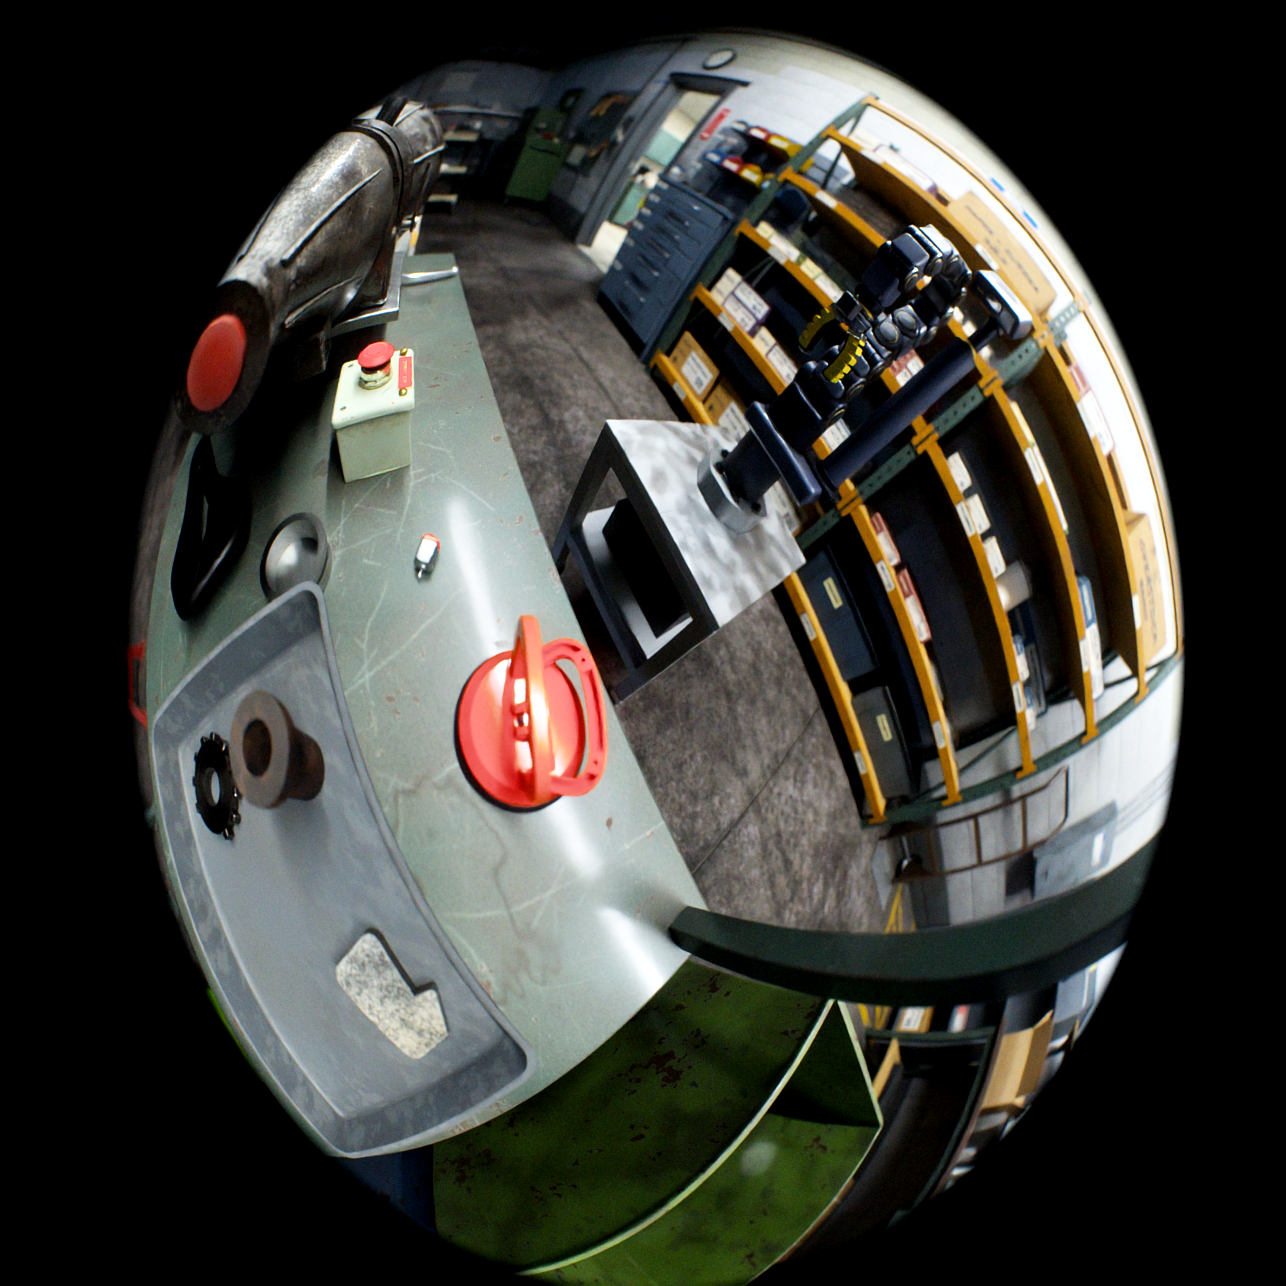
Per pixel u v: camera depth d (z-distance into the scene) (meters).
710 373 1.405
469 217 1.494
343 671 0.187
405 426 0.226
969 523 0.752
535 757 0.174
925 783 1.443
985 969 0.056
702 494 0.615
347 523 0.213
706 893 0.853
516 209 2.044
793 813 1.146
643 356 1.622
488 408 0.344
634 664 0.726
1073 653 0.530
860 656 1.281
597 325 1.592
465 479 0.300
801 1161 0.193
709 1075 0.209
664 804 0.882
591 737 0.244
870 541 1.081
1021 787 0.920
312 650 0.170
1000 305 0.131
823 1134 0.233
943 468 0.773
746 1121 0.138
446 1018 0.139
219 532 0.082
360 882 0.146
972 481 0.844
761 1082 0.174
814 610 1.411
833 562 1.273
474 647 0.261
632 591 0.770
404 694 0.215
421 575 0.249
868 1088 0.194
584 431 1.191
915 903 1.550
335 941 0.113
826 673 1.383
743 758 1.092
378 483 0.241
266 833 0.101
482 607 0.275
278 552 0.151
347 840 0.151
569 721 0.260
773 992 0.279
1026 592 0.669
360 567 0.215
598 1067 0.270
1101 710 0.439
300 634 0.159
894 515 1.299
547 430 1.088
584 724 0.274
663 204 1.077
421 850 0.187
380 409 0.189
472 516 0.294
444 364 0.325
